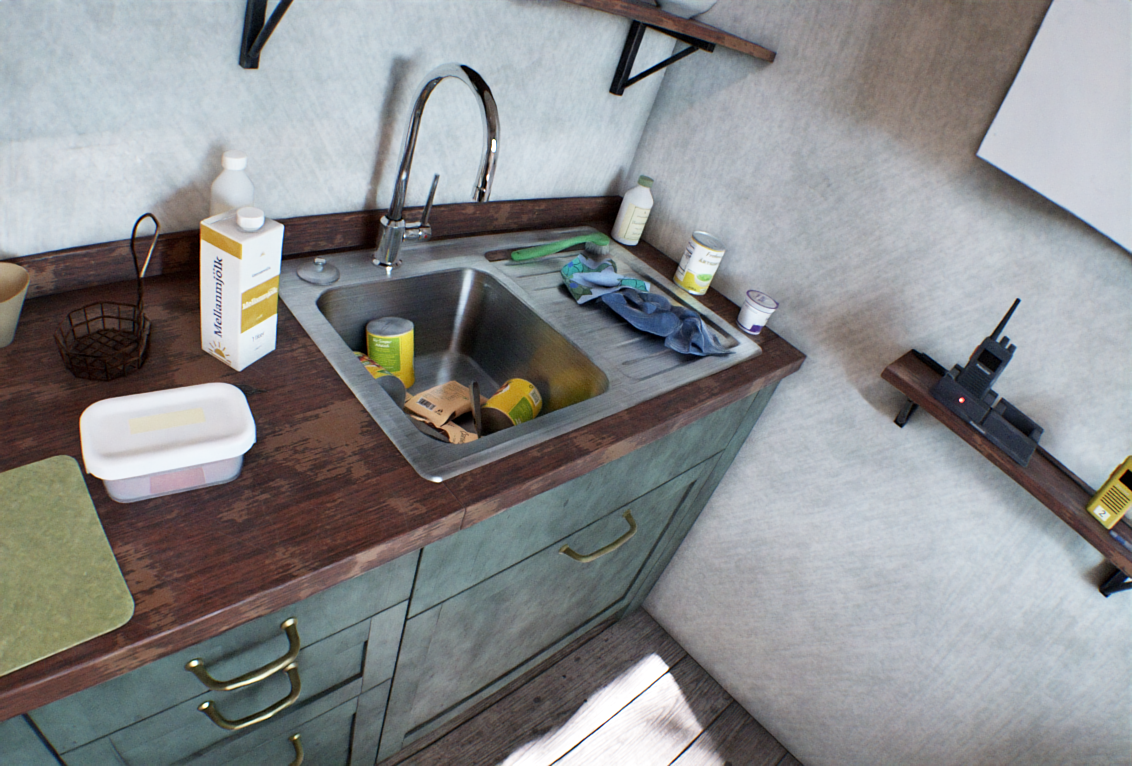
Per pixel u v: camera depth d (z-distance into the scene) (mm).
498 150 812
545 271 1210
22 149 619
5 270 637
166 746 625
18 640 411
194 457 558
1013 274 966
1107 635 942
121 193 751
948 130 981
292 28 779
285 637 650
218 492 607
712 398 1036
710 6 1032
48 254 709
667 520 1426
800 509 1374
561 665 1572
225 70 753
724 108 1273
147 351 720
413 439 755
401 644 864
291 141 890
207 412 602
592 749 1411
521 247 1262
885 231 1110
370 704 927
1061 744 1024
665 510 1363
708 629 1641
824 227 1192
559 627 1386
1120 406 878
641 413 943
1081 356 912
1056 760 1033
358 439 731
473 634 1052
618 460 978
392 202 985
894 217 1091
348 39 847
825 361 1258
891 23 993
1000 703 1112
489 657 1191
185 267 872
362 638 773
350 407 768
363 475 691
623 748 1434
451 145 1103
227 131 810
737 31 1203
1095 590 951
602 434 877
